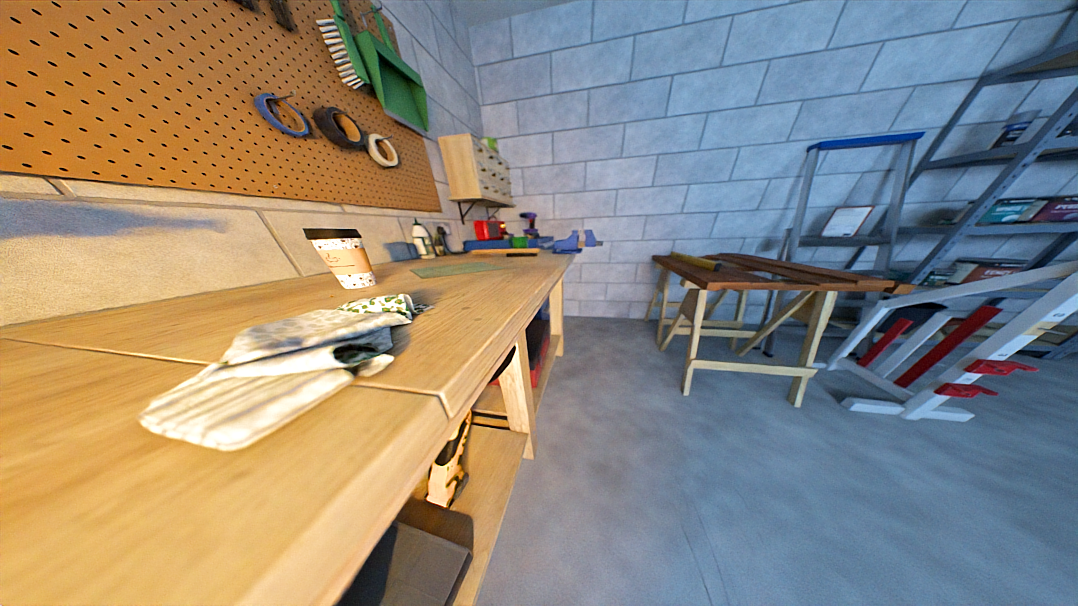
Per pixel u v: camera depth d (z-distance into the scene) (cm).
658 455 86.4
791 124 128.6
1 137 30.6
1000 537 61.2
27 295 33.8
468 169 118.4
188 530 9.0
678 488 75.4
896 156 127.4
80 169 35.4
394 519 54.5
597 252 188.5
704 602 52.5
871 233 146.6
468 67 135.9
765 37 114.4
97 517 9.5
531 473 81.7
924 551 59.2
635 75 130.1
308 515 9.3
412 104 90.1
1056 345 130.3
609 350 161.1
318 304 38.7
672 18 116.8
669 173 151.2
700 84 127.2
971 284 83.9
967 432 91.0
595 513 69.6
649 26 119.6
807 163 131.2
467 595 42.7
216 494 10.2
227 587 7.5
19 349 25.6
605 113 141.4
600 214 172.7
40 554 8.4
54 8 33.0
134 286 41.6
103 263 38.8
